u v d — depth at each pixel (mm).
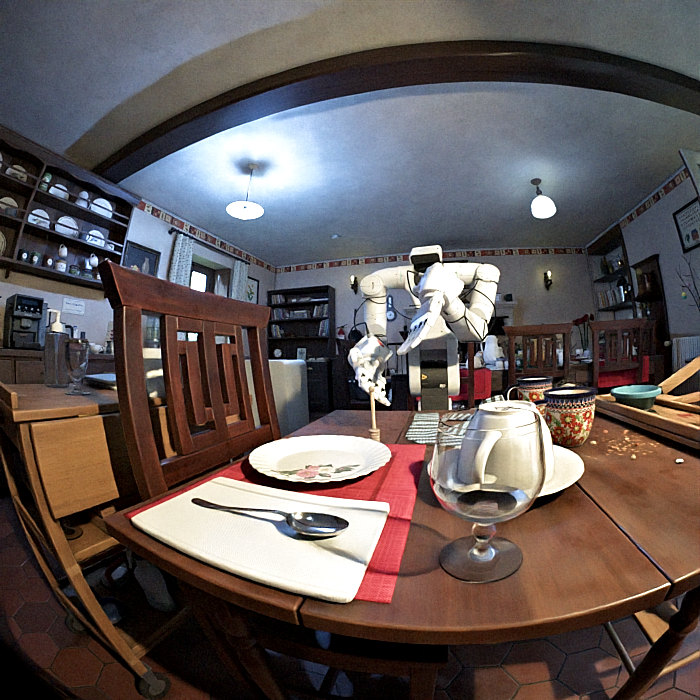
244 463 367
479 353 2487
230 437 526
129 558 345
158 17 590
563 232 3614
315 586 132
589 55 888
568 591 108
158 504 207
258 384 693
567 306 4059
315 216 3180
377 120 1709
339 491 301
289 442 442
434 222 3466
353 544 186
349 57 1118
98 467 312
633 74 862
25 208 934
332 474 342
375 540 193
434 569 160
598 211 2874
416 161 2218
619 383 1747
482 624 98
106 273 315
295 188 2542
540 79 1103
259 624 248
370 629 105
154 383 524
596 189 2402
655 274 2406
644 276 2510
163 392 539
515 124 1676
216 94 1252
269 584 131
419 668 198
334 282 4743
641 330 1606
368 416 738
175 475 356
